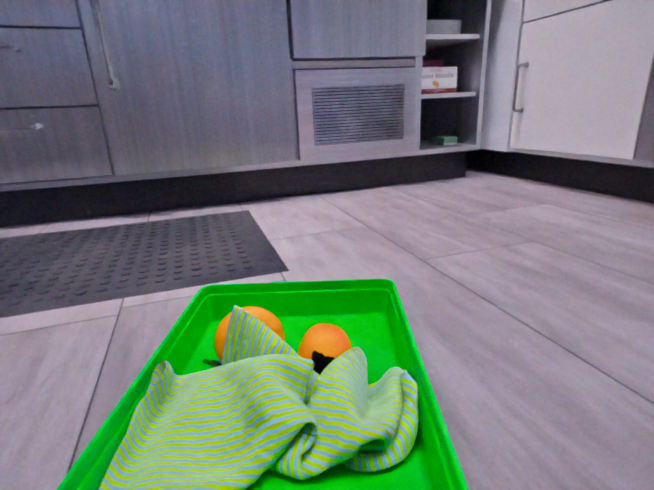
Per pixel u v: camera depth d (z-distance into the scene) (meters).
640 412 0.456
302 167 1.595
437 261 0.896
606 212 1.196
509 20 1.615
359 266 0.889
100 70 1.217
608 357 0.550
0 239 1.198
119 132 1.276
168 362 0.479
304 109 1.461
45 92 1.219
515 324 0.637
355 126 1.535
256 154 1.421
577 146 1.409
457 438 0.430
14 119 1.215
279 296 0.674
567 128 1.436
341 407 0.411
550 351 0.567
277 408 0.401
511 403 0.475
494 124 1.764
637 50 1.194
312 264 0.912
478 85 1.679
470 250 0.951
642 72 1.189
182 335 0.563
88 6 1.167
